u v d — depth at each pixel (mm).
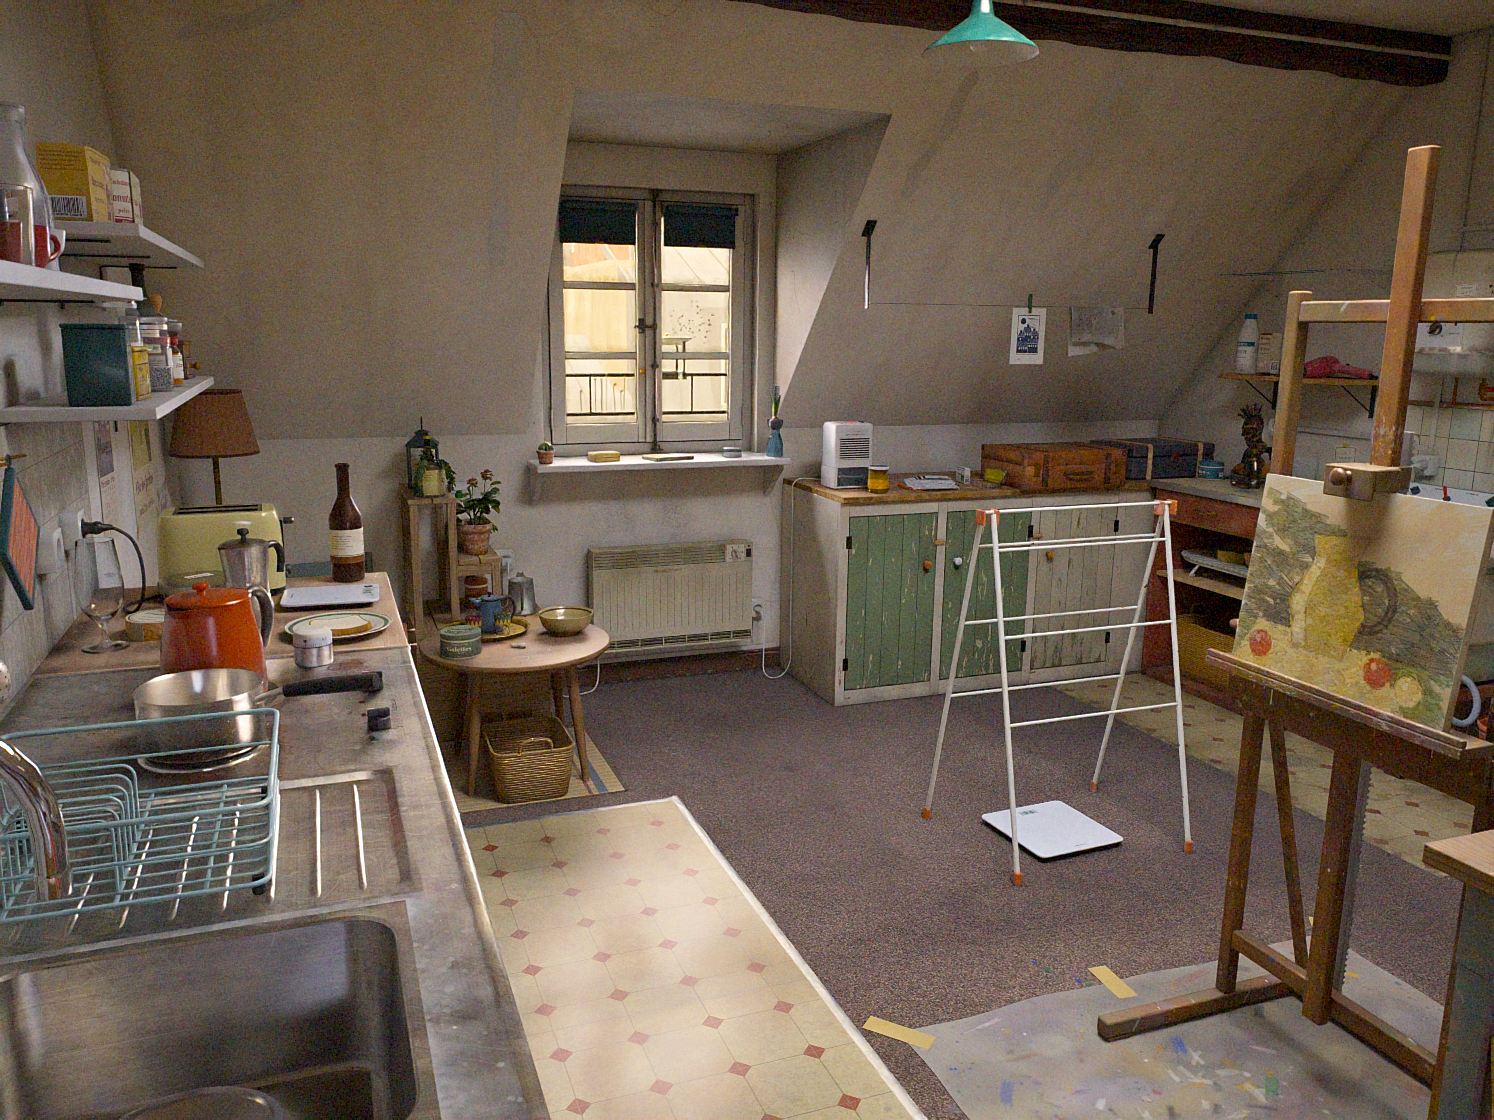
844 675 4444
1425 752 1925
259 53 2960
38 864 832
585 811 3457
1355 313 2053
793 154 4374
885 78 3512
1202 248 4533
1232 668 2244
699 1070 2262
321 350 3802
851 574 4360
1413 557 1909
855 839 3294
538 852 3188
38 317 2069
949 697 3277
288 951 1084
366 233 3481
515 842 3248
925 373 4718
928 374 4728
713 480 4702
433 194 3432
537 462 4323
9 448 1788
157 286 3442
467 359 4002
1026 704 4499
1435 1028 2425
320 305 3654
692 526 4708
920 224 4039
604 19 3126
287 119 3123
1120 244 4391
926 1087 2220
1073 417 5252
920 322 4456
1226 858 3201
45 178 1753
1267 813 3504
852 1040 2362
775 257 4604
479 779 3684
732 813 3461
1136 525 4804
